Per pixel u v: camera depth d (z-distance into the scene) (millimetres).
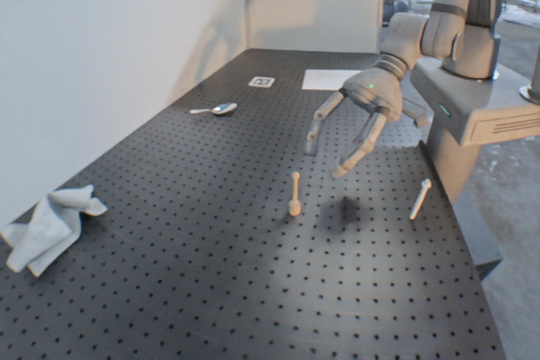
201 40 973
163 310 159
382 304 171
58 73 367
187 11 867
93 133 441
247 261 255
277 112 731
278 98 828
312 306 183
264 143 573
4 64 251
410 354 100
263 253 270
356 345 125
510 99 322
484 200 810
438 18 366
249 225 326
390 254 247
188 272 224
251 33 1488
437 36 357
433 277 190
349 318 160
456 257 208
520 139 1165
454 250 220
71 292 139
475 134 313
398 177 414
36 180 272
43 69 332
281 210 361
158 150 512
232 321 160
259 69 1122
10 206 204
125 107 558
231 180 437
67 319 103
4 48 252
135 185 387
